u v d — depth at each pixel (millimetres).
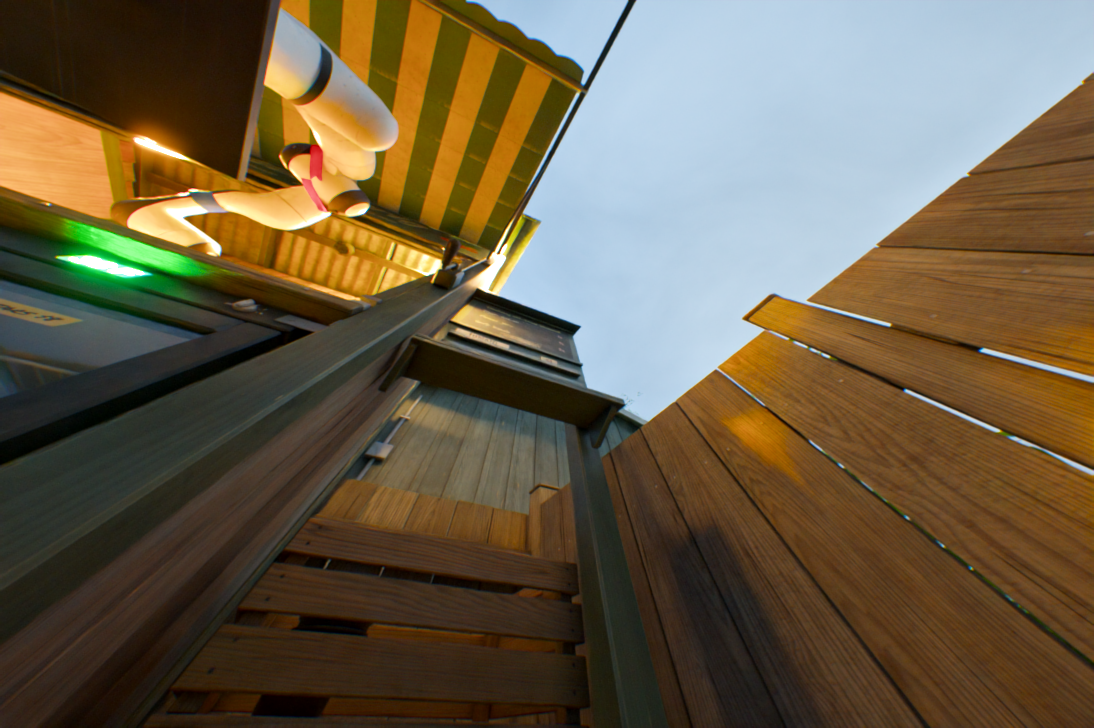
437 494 1738
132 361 276
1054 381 296
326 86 438
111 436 195
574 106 1171
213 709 392
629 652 357
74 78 265
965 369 353
